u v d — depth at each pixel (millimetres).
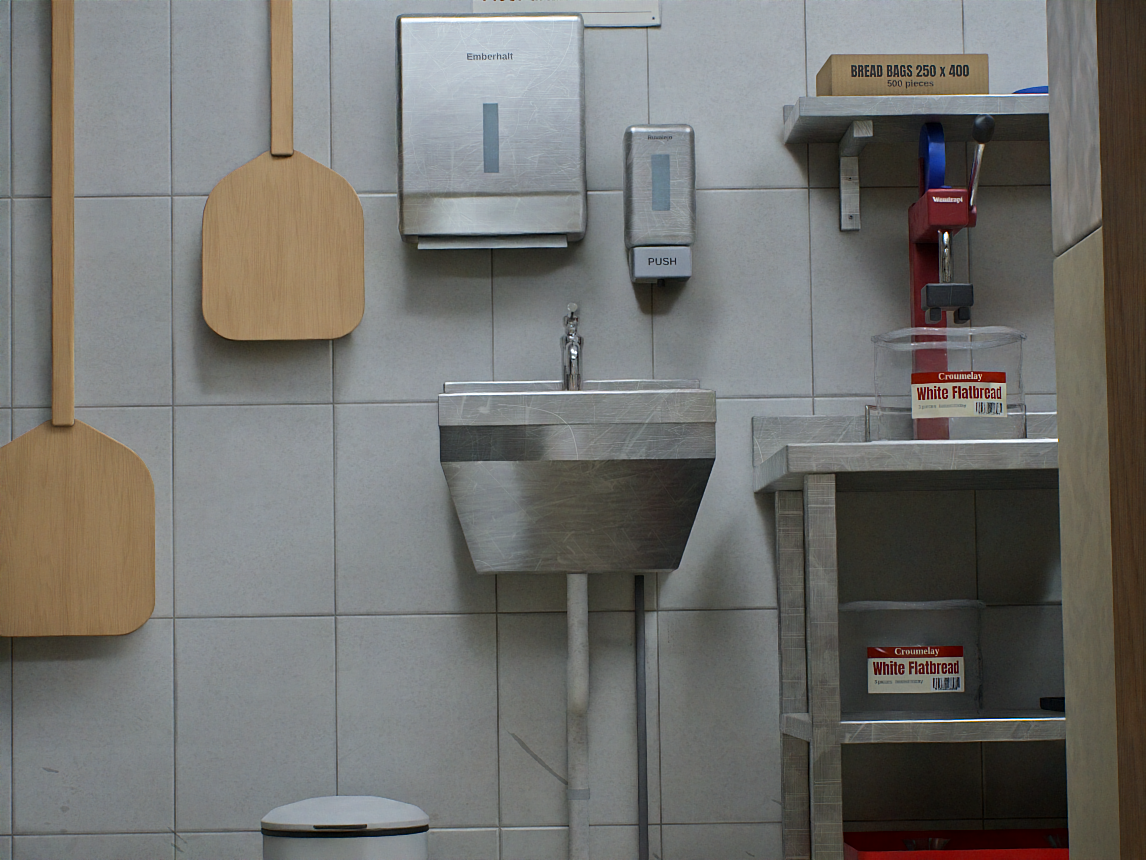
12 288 4458
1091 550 1093
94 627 4365
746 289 4481
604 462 4100
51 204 4415
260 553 4437
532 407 4098
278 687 4422
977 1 4521
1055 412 4457
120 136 4479
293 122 4486
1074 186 1116
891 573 4453
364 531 4442
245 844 4404
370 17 4500
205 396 4452
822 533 3923
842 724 3905
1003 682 4445
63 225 4408
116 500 4382
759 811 4423
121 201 4472
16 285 4459
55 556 4373
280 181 4423
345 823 4121
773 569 4450
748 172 4494
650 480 4126
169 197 4473
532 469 4106
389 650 4430
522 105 4361
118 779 4407
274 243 4414
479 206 4360
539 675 4431
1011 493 4466
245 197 4420
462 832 4412
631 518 4176
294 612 4431
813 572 3919
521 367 4465
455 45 4366
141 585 4372
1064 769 4437
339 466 4449
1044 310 4488
